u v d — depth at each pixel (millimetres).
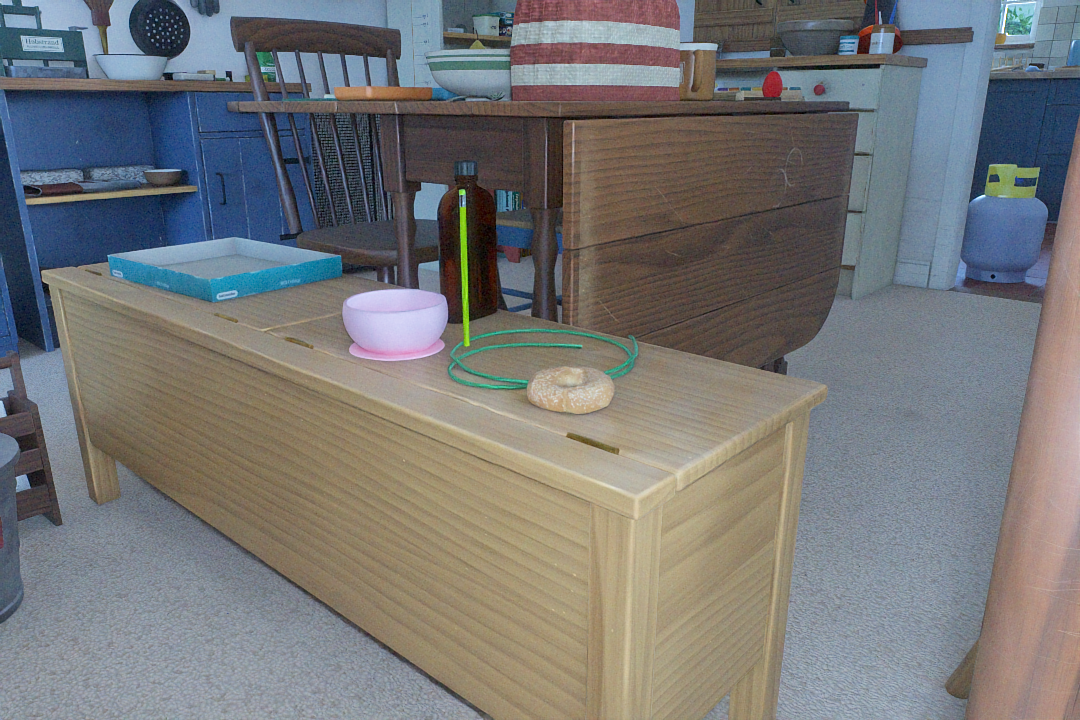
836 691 1071
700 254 1355
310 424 954
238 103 1585
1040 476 246
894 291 3315
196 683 1084
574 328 1084
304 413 958
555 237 1211
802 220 1621
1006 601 263
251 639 1173
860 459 1763
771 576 902
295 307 1192
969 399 2118
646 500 632
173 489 1293
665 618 730
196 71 2989
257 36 1787
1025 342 2618
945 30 3074
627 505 631
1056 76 4893
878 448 1819
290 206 1844
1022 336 2684
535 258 1214
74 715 1028
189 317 1135
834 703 1050
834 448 1819
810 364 2397
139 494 1603
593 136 1085
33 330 2546
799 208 1599
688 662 786
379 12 3512
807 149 1571
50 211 2713
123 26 2776
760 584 882
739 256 1457
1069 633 251
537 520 724
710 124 1294
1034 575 253
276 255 1504
